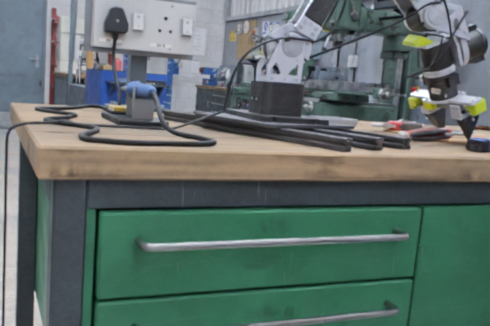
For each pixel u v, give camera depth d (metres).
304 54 1.034
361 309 0.894
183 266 0.767
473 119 1.122
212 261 0.782
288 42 1.011
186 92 9.249
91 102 4.720
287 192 0.825
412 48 4.325
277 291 0.830
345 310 0.882
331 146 0.862
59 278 0.721
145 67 1.405
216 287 0.791
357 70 6.021
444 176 0.906
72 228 0.716
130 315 0.750
